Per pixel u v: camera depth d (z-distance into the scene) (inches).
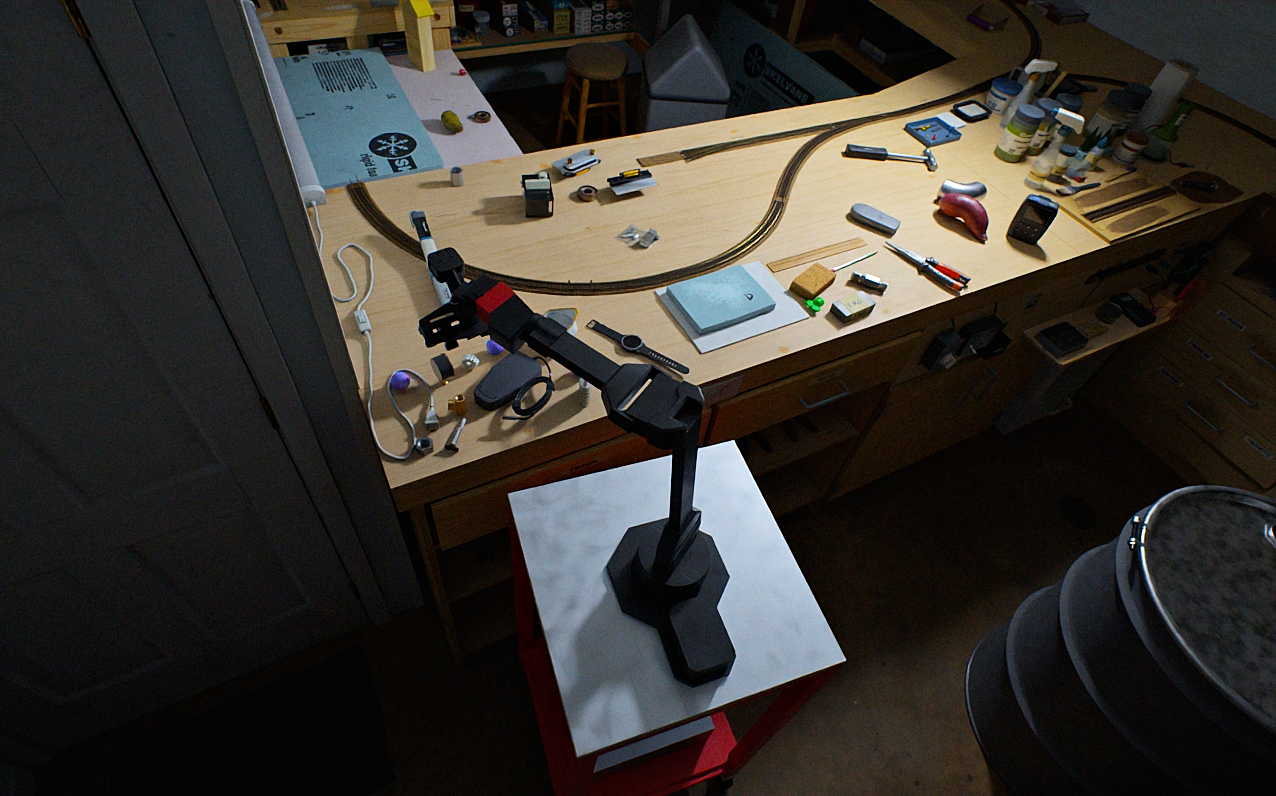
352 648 80.35
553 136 155.28
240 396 49.15
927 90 98.62
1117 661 62.28
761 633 47.33
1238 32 106.01
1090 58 113.09
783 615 48.34
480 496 53.47
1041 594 81.90
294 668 78.52
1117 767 65.71
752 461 80.12
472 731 76.48
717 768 69.54
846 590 92.48
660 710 43.41
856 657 86.77
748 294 64.50
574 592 47.70
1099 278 83.03
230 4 32.07
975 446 111.12
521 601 64.20
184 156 35.55
